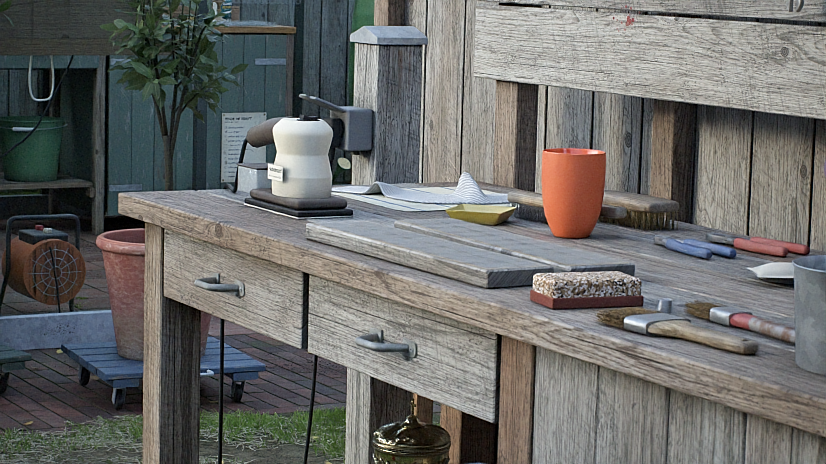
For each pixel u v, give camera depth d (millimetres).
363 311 2746
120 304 5701
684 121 3518
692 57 3141
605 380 2273
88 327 6511
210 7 5732
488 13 3636
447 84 4222
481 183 3682
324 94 10865
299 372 6204
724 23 3071
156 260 3343
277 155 3190
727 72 3070
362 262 2701
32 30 6344
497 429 3705
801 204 3295
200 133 6618
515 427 2435
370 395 3801
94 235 9008
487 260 2584
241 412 5639
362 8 9813
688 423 2147
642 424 2217
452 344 2552
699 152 3516
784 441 2016
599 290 2392
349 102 9976
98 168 8979
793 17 2939
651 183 3568
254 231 2968
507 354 2444
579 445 2322
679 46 3168
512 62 3575
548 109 3907
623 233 3058
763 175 3373
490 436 3667
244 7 10591
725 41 3071
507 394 2448
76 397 5769
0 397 5742
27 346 6423
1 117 9068
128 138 9008
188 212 3161
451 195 3432
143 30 5576
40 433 5319
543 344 2323
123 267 5658
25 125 8901
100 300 7360
